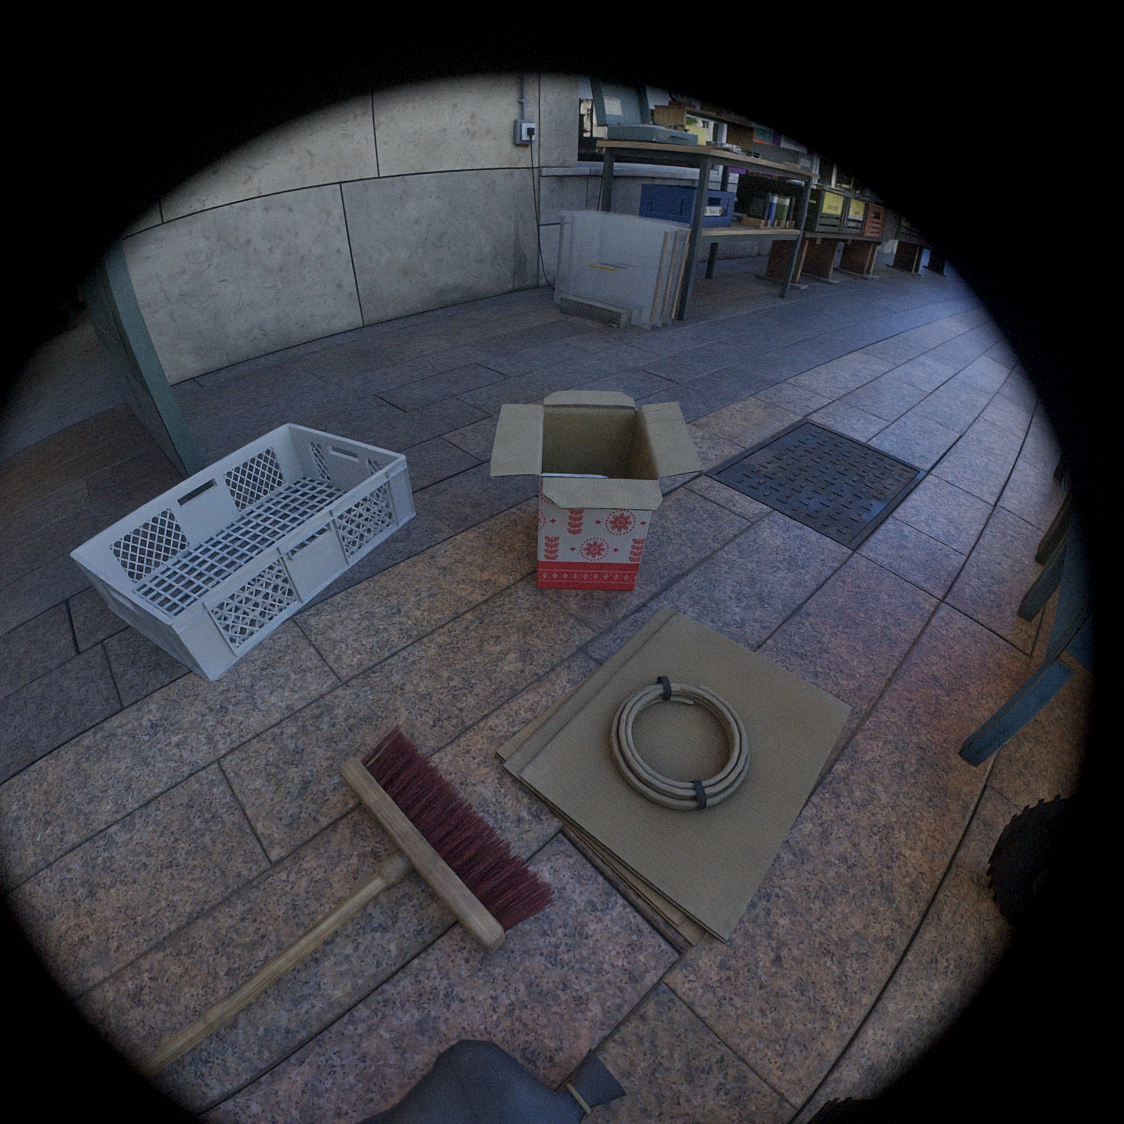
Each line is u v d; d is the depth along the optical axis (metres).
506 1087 0.425
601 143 2.031
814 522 1.179
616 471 1.119
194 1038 0.474
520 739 0.770
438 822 0.637
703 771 0.721
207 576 1.042
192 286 1.707
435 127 1.868
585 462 1.107
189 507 1.068
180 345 1.809
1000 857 0.545
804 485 1.289
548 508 0.871
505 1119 0.403
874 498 1.262
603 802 0.691
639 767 0.694
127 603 0.850
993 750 0.691
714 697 0.774
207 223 1.593
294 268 1.918
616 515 0.875
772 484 1.293
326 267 1.998
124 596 0.826
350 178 1.818
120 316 0.908
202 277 1.710
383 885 0.595
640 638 0.902
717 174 3.299
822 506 1.228
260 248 1.783
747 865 0.630
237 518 1.191
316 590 1.010
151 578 1.050
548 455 1.098
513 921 0.563
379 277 2.173
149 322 1.680
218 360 1.942
